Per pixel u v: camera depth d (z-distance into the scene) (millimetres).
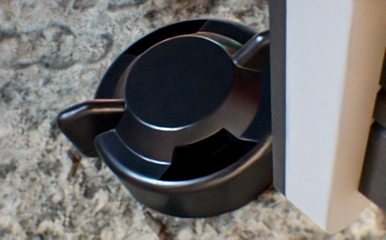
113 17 125
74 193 106
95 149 99
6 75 125
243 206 97
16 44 129
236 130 90
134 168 92
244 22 116
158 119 91
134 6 125
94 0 129
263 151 89
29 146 114
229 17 117
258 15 116
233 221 96
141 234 99
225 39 99
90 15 127
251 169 89
